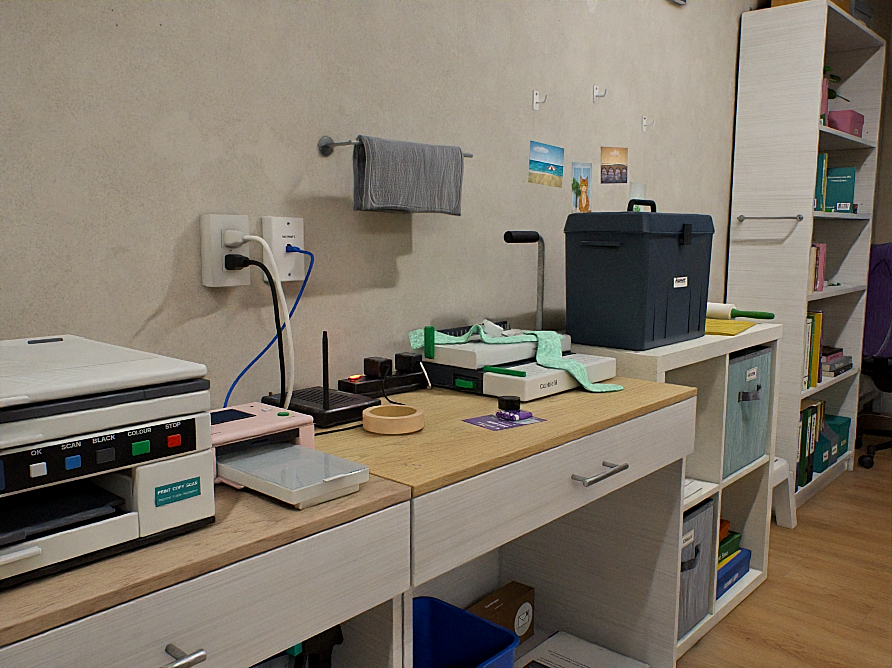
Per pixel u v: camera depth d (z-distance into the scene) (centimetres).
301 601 84.6
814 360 288.7
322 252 146.7
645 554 167.1
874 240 442.4
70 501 76.1
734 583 220.6
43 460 68.8
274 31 134.3
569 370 150.7
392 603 98.2
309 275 144.9
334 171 147.0
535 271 198.7
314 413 123.9
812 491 303.5
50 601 66.1
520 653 177.2
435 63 164.5
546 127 196.4
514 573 192.2
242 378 136.1
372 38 150.9
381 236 157.6
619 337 174.1
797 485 284.3
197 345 129.0
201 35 124.3
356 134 150.2
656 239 169.8
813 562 244.4
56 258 110.9
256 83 132.6
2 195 105.0
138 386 75.2
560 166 202.5
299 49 138.5
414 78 160.3
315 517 85.6
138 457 75.5
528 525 116.2
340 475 90.8
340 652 106.4
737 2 274.7
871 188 322.0
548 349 161.5
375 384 145.2
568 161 205.2
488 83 178.0
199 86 124.9
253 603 79.8
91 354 86.3
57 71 108.7
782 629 203.3
